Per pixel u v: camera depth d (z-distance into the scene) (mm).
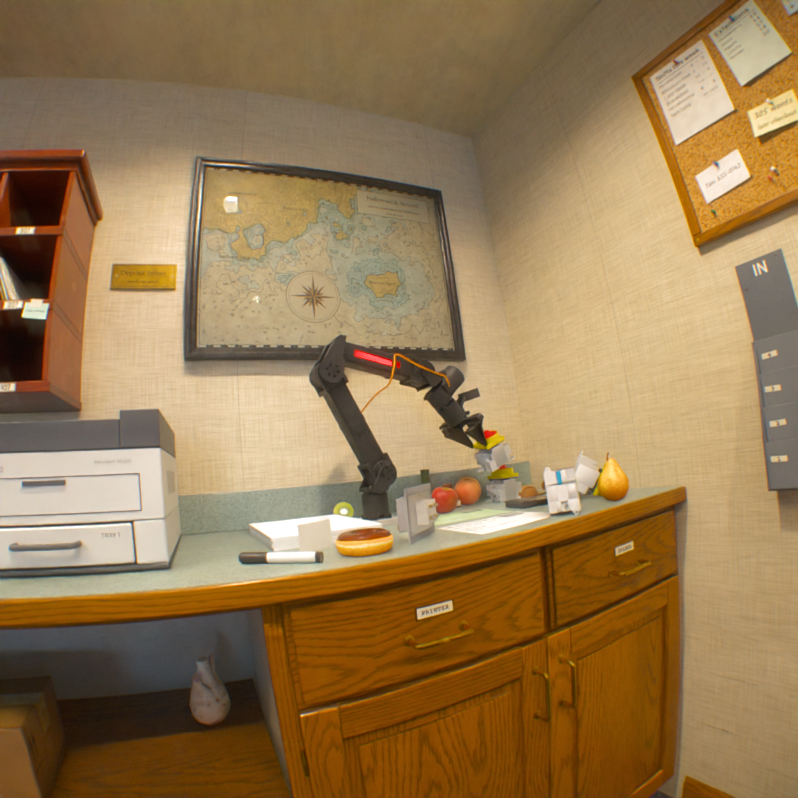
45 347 727
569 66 1147
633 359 1075
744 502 796
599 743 740
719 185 788
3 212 729
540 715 673
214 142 1207
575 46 1109
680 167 871
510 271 1519
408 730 592
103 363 995
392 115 1505
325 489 1165
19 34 814
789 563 691
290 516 1114
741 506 802
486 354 1489
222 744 692
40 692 564
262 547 786
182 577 550
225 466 1088
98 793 499
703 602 868
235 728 754
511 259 1509
